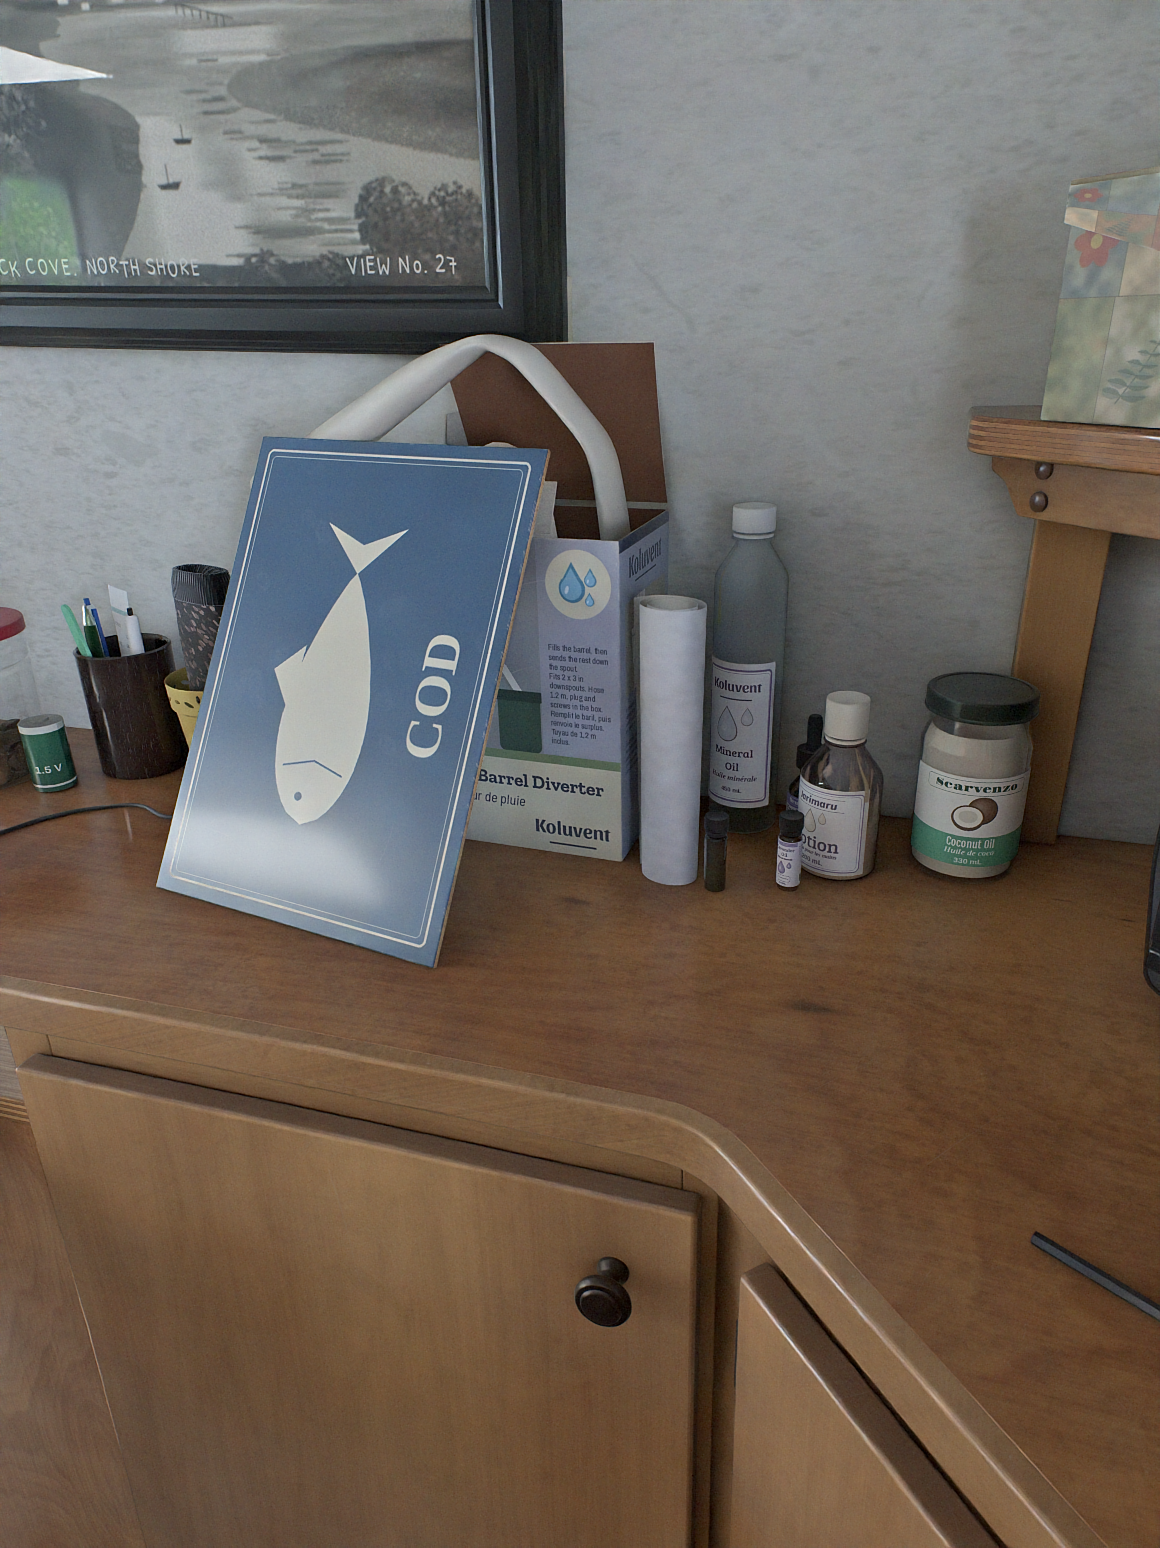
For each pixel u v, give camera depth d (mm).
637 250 714
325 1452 718
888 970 625
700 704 675
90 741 996
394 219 707
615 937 663
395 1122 603
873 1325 411
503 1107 545
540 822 763
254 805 707
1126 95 608
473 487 671
